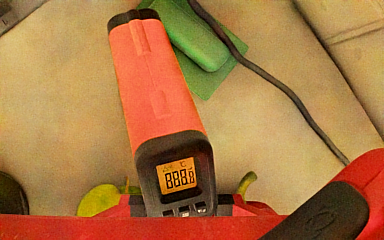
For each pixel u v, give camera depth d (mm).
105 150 406
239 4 418
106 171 406
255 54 421
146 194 206
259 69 402
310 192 431
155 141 196
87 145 404
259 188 425
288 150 427
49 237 172
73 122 402
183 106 209
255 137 423
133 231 180
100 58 403
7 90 393
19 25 393
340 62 429
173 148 194
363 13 337
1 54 391
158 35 240
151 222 188
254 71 403
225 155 420
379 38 339
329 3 374
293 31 425
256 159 423
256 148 423
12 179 386
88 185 405
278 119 425
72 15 399
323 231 75
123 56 232
